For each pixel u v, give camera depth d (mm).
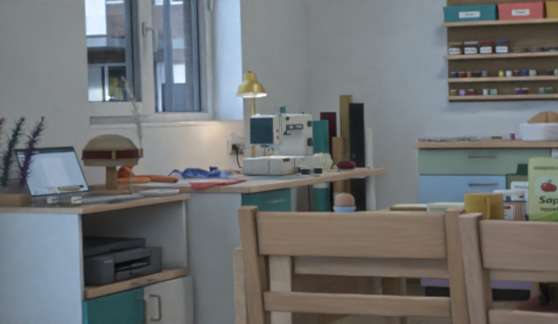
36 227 4332
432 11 6795
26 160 4410
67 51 5019
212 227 4941
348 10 6962
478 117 6741
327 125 6730
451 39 6751
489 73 6689
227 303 4938
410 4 6836
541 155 6100
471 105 6750
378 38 6911
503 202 3001
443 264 2810
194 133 5910
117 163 4801
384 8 6889
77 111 5079
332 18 6998
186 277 4870
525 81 6624
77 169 4782
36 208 4321
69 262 4294
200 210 4955
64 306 4311
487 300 2333
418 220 2460
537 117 6221
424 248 2468
